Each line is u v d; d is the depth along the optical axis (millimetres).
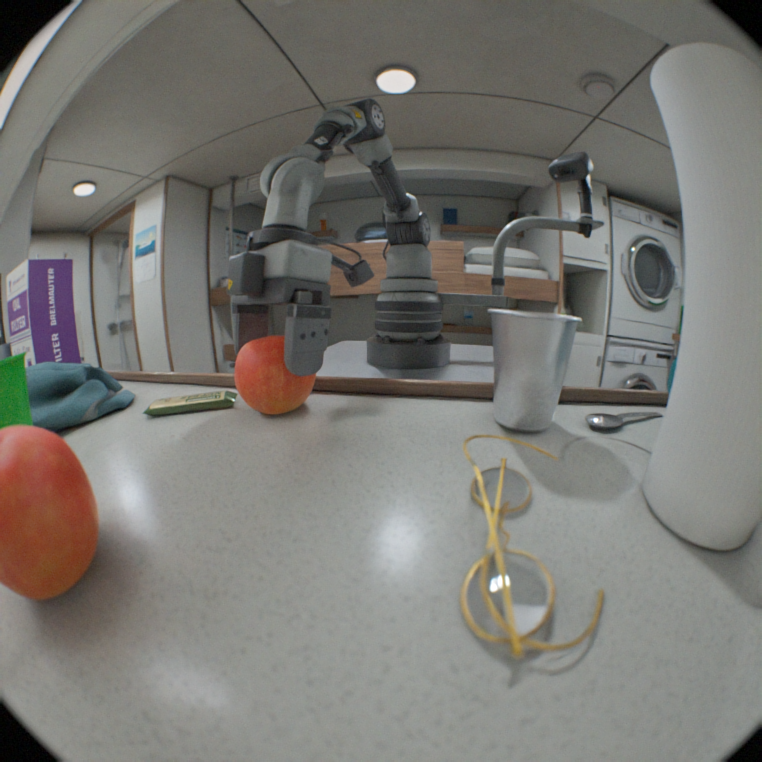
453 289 1273
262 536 119
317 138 224
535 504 140
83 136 308
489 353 692
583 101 486
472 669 60
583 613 71
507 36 303
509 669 57
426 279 515
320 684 55
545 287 1197
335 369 533
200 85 403
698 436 85
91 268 1177
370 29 328
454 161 1074
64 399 188
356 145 323
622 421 220
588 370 1392
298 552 112
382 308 536
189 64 291
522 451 197
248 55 348
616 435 208
